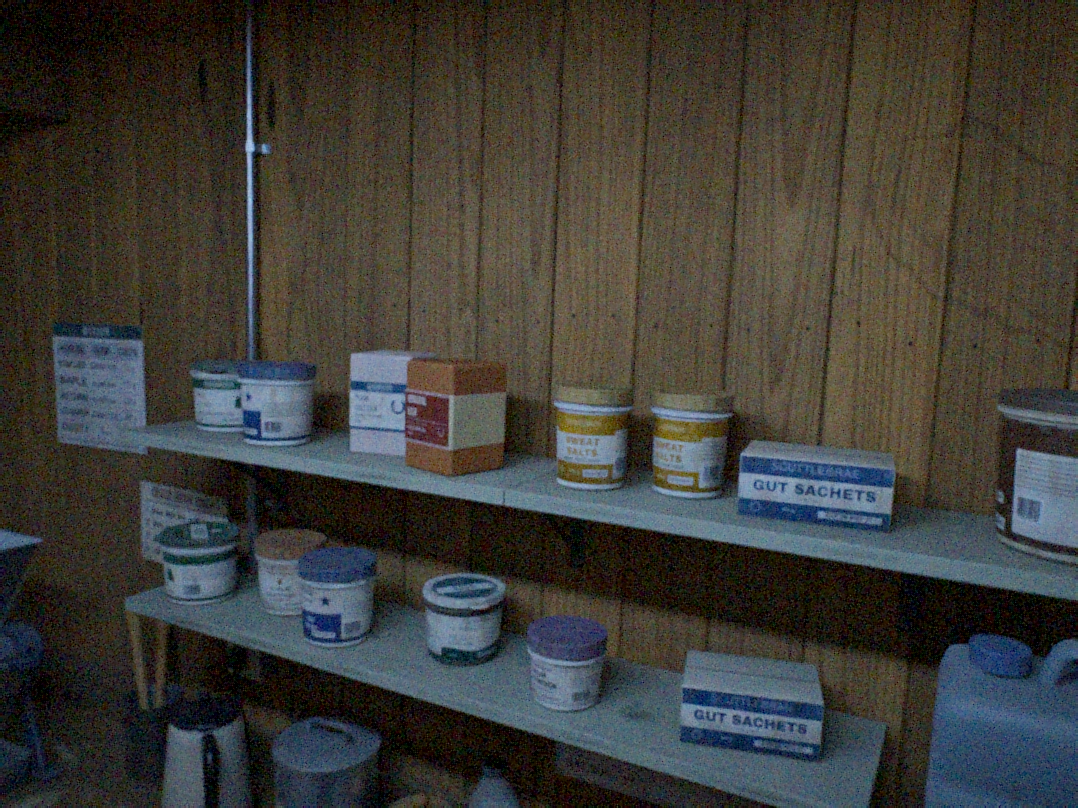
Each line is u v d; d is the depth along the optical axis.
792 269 1.133
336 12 1.440
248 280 1.555
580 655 1.107
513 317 1.338
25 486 1.993
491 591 1.278
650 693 1.191
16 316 1.945
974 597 1.069
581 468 1.095
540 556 1.358
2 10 1.641
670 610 1.263
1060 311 0.995
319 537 1.464
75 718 1.880
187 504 1.726
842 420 1.122
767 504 0.989
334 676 1.592
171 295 1.697
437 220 1.387
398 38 1.386
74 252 1.825
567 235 1.281
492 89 1.315
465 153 1.350
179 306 1.689
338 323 1.504
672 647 1.267
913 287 1.066
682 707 1.054
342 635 1.297
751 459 0.990
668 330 1.222
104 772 1.677
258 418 1.316
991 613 1.061
